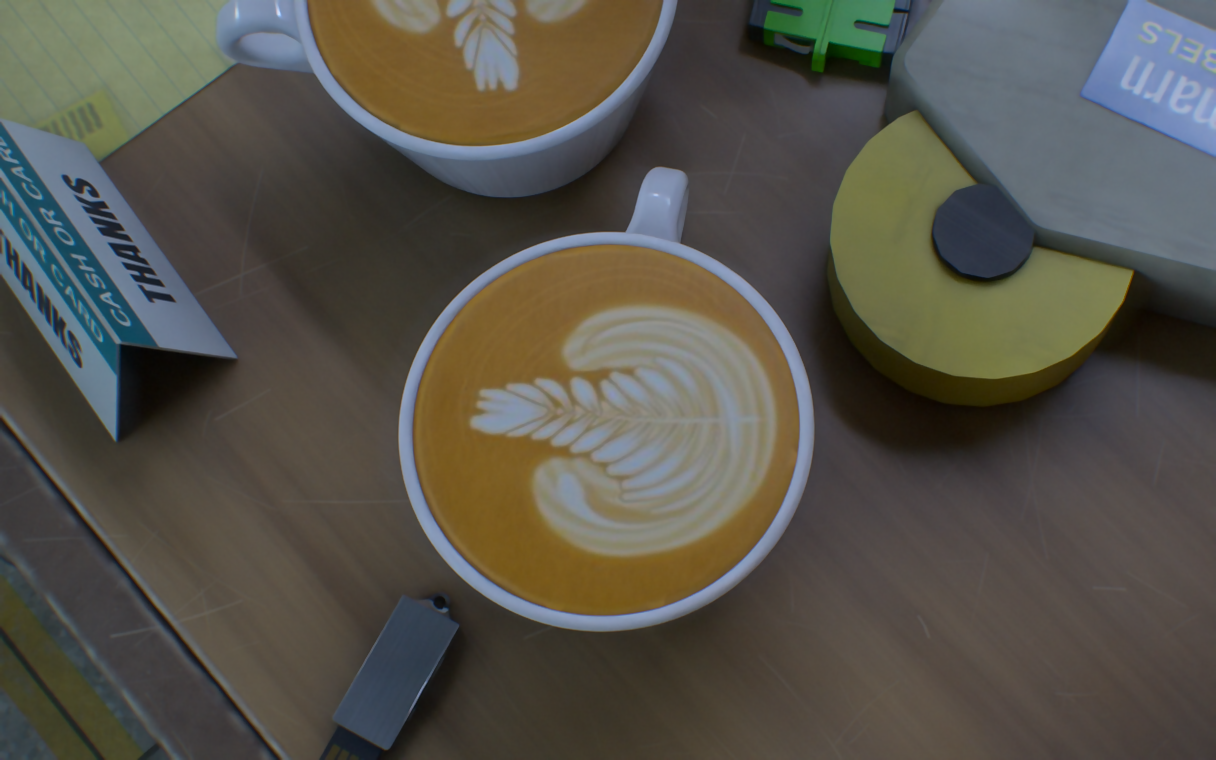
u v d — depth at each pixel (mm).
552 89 465
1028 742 476
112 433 510
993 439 498
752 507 433
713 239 518
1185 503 490
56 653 1437
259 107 537
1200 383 498
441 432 443
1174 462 493
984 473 495
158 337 486
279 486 506
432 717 487
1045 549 489
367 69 470
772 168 522
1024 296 479
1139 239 477
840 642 485
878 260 484
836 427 501
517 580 432
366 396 511
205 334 510
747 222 518
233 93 538
